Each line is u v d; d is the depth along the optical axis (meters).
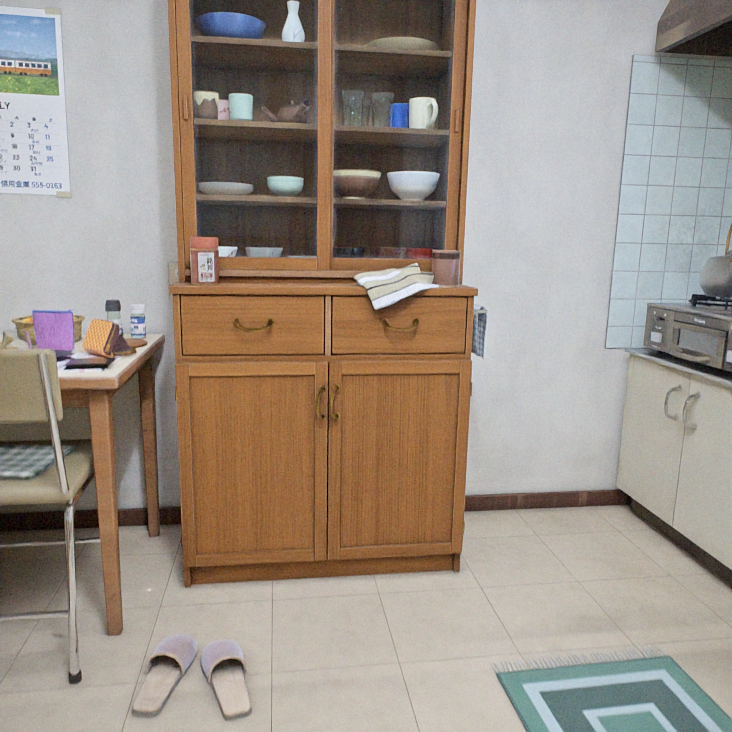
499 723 1.441
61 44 2.042
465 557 2.193
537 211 2.372
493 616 1.851
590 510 2.599
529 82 2.273
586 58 2.284
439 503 2.020
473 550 2.244
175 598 1.912
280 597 1.928
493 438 2.532
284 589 1.973
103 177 2.141
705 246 2.488
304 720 1.439
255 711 1.463
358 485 1.969
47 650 1.663
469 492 2.565
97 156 2.125
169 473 2.377
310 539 1.983
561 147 2.336
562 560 2.185
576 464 2.607
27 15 2.013
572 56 2.276
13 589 1.944
